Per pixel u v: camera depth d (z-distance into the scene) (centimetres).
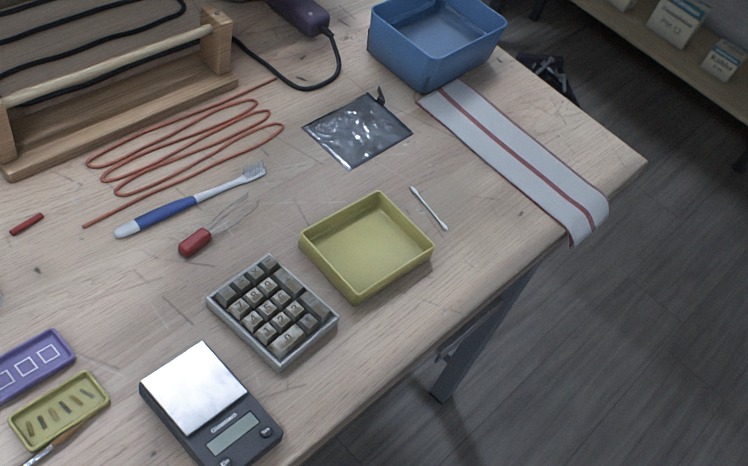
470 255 83.8
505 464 155.8
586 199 93.4
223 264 75.4
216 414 62.6
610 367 177.8
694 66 237.6
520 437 160.6
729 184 232.6
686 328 191.0
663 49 239.7
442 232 85.0
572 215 90.9
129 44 92.6
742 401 180.4
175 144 84.0
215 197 80.6
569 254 197.9
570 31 266.8
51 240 72.6
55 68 87.1
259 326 69.8
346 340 73.2
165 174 81.0
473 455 155.4
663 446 167.4
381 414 156.5
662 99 253.4
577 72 251.8
